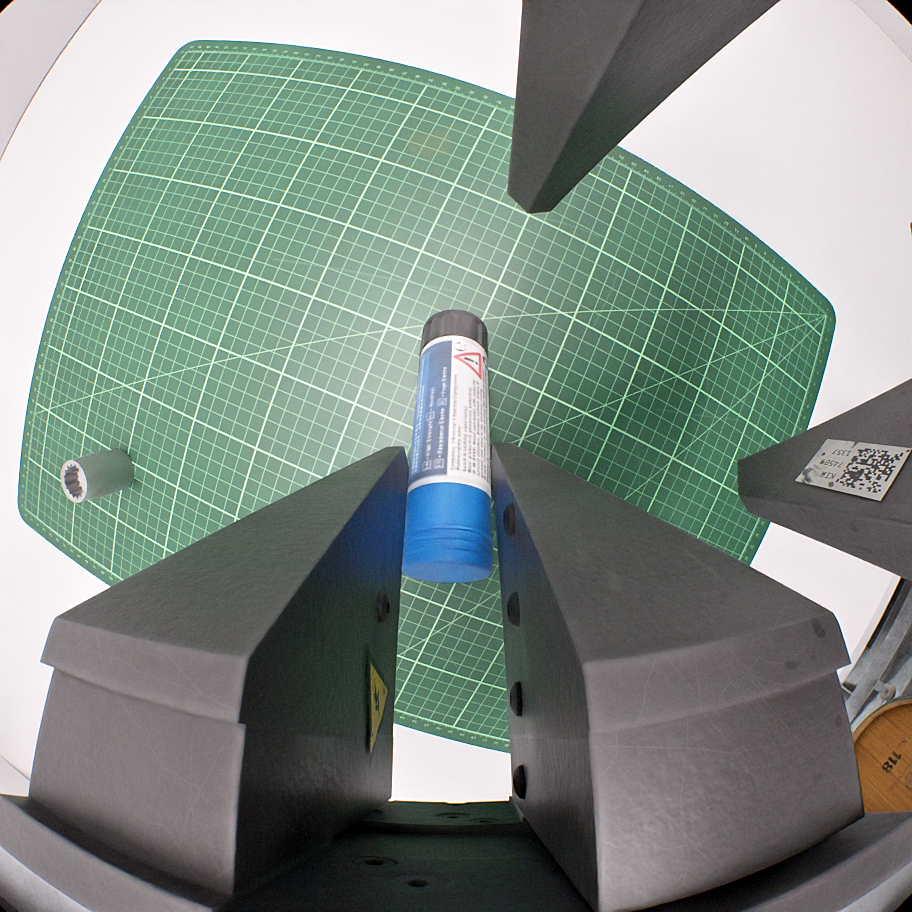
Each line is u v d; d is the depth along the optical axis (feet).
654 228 0.718
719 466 0.800
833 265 0.734
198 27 0.594
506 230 0.718
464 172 0.697
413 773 0.925
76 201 0.667
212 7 0.582
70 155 0.639
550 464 0.276
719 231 0.718
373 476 0.263
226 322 0.732
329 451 0.777
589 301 0.742
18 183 0.634
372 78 0.651
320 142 0.676
